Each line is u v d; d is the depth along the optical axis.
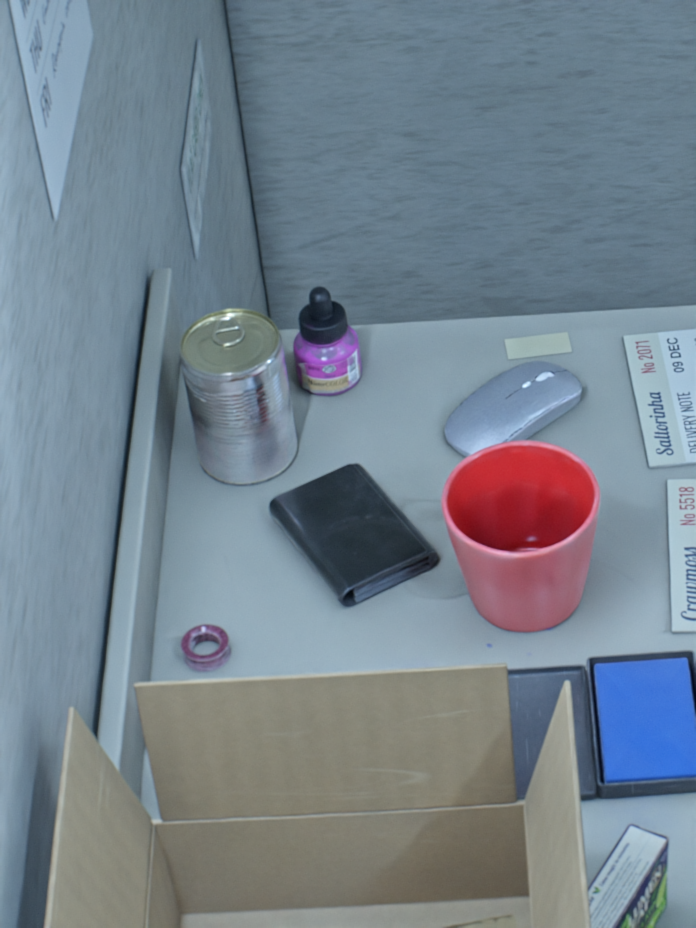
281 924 1.328
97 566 1.429
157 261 1.773
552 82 2.419
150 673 1.490
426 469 1.640
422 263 2.567
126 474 1.565
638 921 1.285
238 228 2.350
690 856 1.370
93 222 1.496
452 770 1.265
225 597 1.544
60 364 1.353
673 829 1.387
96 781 1.200
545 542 1.562
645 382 1.706
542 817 1.222
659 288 2.619
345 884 1.322
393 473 1.637
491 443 1.641
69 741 1.179
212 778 1.257
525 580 1.463
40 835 1.192
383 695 1.234
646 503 1.611
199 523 1.599
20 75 1.279
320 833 1.287
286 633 1.518
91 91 1.513
